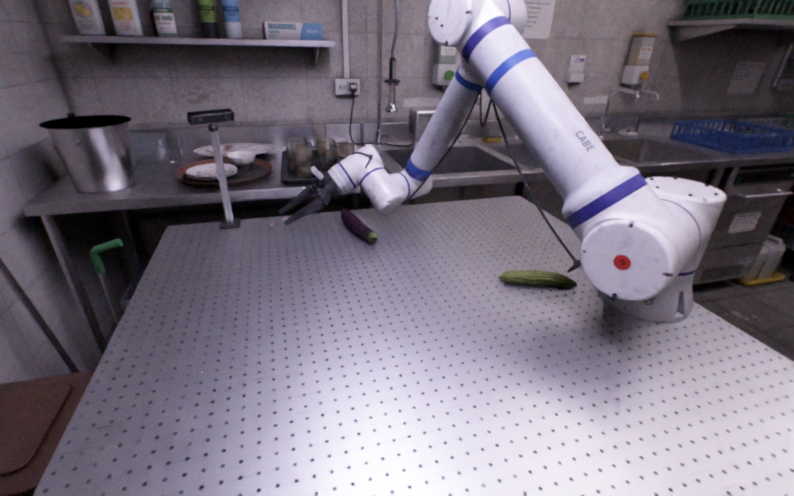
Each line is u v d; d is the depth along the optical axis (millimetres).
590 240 757
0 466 793
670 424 656
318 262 1109
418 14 1946
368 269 1081
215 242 1205
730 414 676
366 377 734
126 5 1525
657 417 668
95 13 1517
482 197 1757
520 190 1850
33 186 1438
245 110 1936
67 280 1432
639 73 2312
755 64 2598
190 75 1813
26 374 1299
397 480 563
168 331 837
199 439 613
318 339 824
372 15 1896
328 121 2060
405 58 2021
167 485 550
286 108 1980
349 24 1888
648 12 2249
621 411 677
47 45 1625
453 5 830
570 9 2128
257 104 1938
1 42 1349
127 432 622
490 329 865
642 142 2405
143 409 661
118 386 703
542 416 665
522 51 807
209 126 1162
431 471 575
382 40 1956
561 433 636
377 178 1274
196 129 1892
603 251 745
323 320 880
